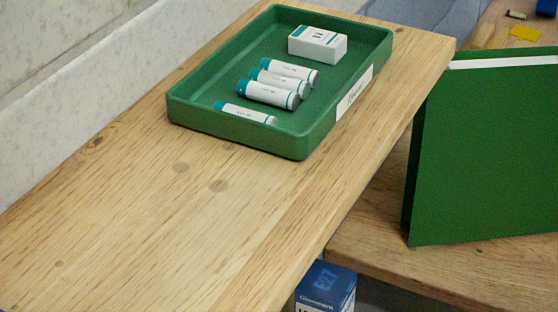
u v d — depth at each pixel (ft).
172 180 1.772
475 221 3.898
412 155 3.790
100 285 1.507
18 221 1.657
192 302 1.473
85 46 1.823
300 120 1.941
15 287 1.499
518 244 3.957
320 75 2.114
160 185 1.757
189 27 2.200
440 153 3.601
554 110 3.535
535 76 3.405
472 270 3.812
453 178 3.704
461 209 3.835
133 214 1.677
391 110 2.000
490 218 3.900
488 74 3.368
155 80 2.120
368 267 3.881
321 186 1.753
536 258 3.871
